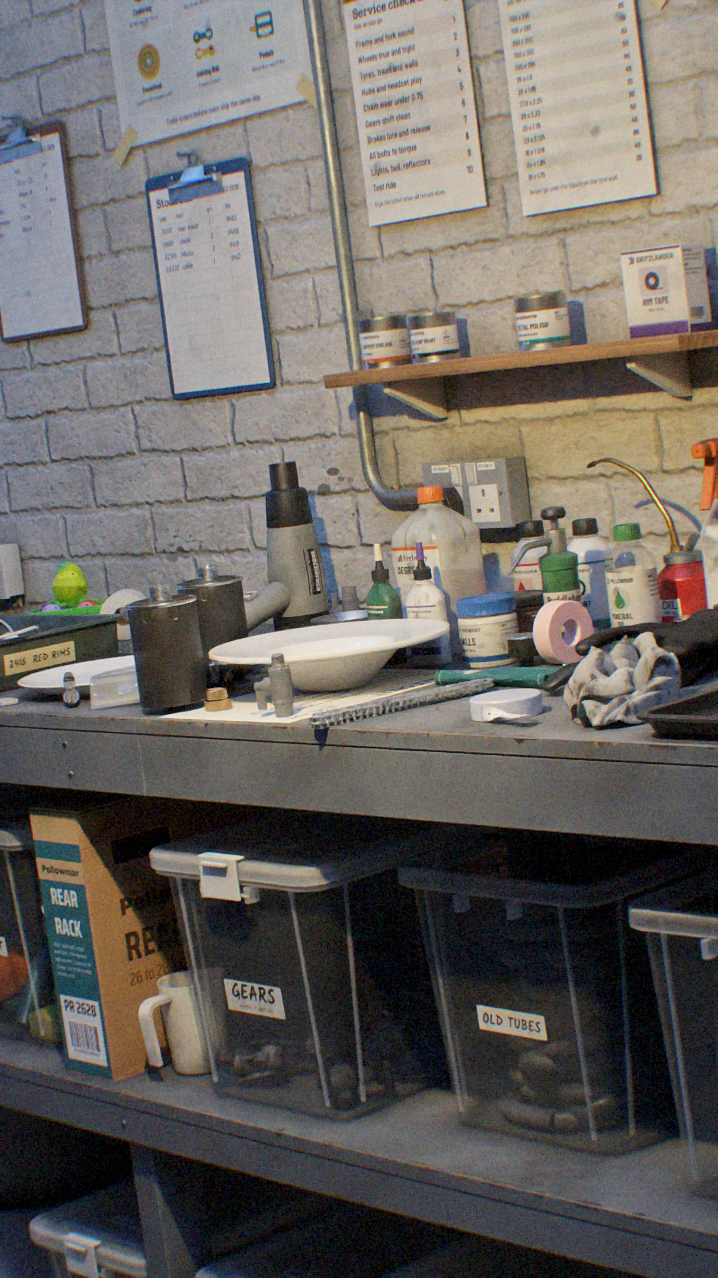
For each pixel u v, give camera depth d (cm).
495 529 296.2
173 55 325.4
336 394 313.3
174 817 280.7
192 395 334.6
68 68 344.1
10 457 372.0
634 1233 212.8
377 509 311.4
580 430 282.6
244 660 248.8
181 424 339.0
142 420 345.5
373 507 311.9
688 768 198.3
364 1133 245.4
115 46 334.4
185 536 342.7
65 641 297.7
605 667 216.9
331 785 232.9
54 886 276.5
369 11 294.8
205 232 326.2
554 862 235.6
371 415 309.0
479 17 282.4
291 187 312.8
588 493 283.5
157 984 274.2
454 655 273.1
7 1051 293.1
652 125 266.1
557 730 213.0
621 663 218.7
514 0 276.6
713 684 227.8
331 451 316.1
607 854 245.1
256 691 243.0
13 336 364.5
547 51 274.2
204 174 324.4
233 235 321.9
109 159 340.7
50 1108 282.5
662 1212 212.0
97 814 272.8
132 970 276.4
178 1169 274.0
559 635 252.6
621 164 269.0
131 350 344.7
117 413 349.7
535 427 288.0
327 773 233.0
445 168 289.8
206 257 326.9
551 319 272.8
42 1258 319.0
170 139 329.8
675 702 206.7
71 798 279.6
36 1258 318.9
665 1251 210.2
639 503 277.7
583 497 284.2
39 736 269.3
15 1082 287.4
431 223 294.7
